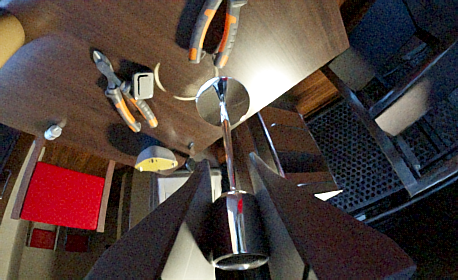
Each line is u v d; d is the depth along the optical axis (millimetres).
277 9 237
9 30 139
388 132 872
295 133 1093
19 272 1333
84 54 233
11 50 153
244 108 211
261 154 1011
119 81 278
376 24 751
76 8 176
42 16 164
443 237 2648
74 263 1969
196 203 63
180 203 56
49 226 1956
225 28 237
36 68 219
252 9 234
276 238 51
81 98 297
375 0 632
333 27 268
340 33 279
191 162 514
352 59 954
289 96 1429
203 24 222
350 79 1100
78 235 2163
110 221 2791
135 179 1800
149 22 223
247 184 908
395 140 943
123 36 229
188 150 518
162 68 292
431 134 846
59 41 202
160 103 356
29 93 249
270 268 68
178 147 497
